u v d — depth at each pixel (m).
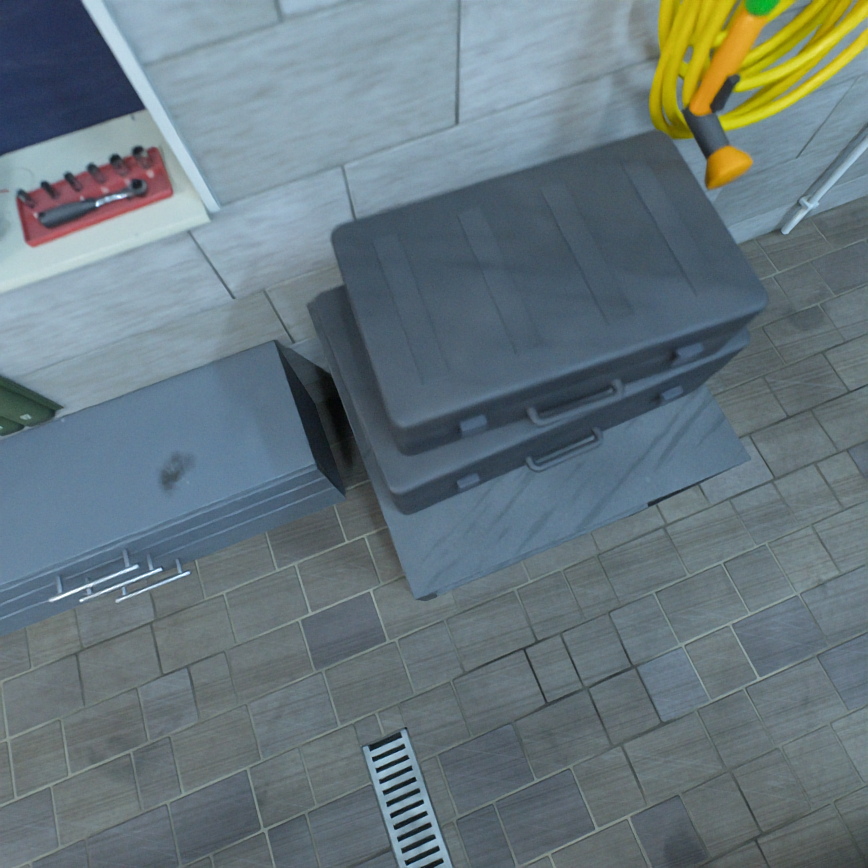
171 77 0.561
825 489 1.298
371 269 0.611
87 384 0.973
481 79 0.707
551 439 0.725
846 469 1.310
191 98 0.588
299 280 0.936
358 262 0.614
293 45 0.579
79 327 0.836
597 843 1.090
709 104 0.663
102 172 0.720
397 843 1.102
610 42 0.732
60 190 0.727
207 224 0.751
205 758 1.163
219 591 1.273
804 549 1.255
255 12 0.537
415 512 0.803
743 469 1.319
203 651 1.232
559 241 0.614
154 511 0.963
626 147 0.652
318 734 1.170
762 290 0.584
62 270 0.704
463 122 0.760
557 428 0.677
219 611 1.258
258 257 0.847
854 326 1.428
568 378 0.578
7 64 0.664
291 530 1.312
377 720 1.176
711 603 1.225
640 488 0.812
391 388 0.564
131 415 1.023
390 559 1.281
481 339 0.578
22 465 0.999
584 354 0.568
